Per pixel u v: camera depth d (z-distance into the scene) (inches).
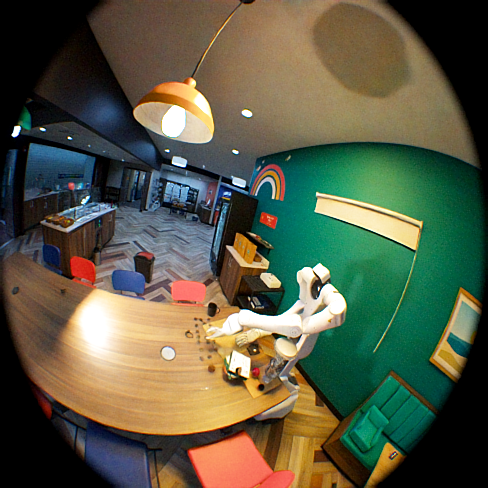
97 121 36.22
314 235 76.48
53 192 62.49
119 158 200.73
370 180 46.76
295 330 26.38
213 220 376.65
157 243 166.66
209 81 49.54
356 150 52.78
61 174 80.53
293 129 73.47
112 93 36.93
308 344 32.54
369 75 16.39
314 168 80.06
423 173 20.45
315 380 53.65
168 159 291.34
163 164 290.94
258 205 136.32
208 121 15.25
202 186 475.17
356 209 53.47
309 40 17.77
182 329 34.84
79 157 118.81
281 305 91.18
